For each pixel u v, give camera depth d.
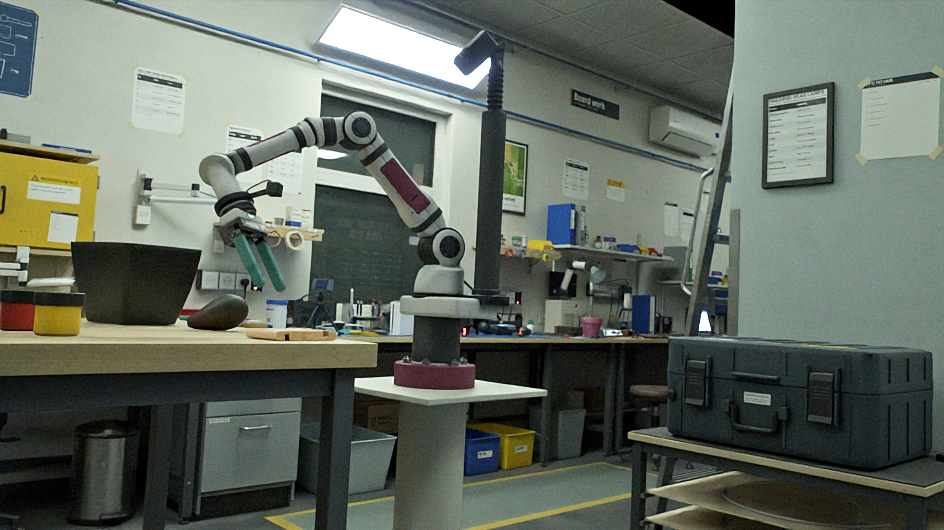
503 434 4.364
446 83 5.015
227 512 3.200
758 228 2.505
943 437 2.060
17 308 1.171
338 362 1.241
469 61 1.547
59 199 3.213
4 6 3.311
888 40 2.252
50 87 3.427
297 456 3.377
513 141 5.408
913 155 2.174
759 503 2.026
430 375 1.506
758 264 2.495
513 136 5.430
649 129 6.547
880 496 1.652
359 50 4.432
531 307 5.516
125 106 3.644
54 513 3.114
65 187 3.229
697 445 1.975
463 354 5.063
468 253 5.113
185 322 1.811
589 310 5.763
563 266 5.764
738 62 2.610
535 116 5.590
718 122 7.154
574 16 5.091
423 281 1.565
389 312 4.113
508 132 5.396
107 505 2.997
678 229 6.831
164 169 3.762
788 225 2.431
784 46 2.491
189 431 3.065
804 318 2.368
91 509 2.975
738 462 1.900
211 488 3.110
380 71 4.658
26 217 3.129
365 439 3.954
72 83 3.489
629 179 6.352
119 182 3.617
